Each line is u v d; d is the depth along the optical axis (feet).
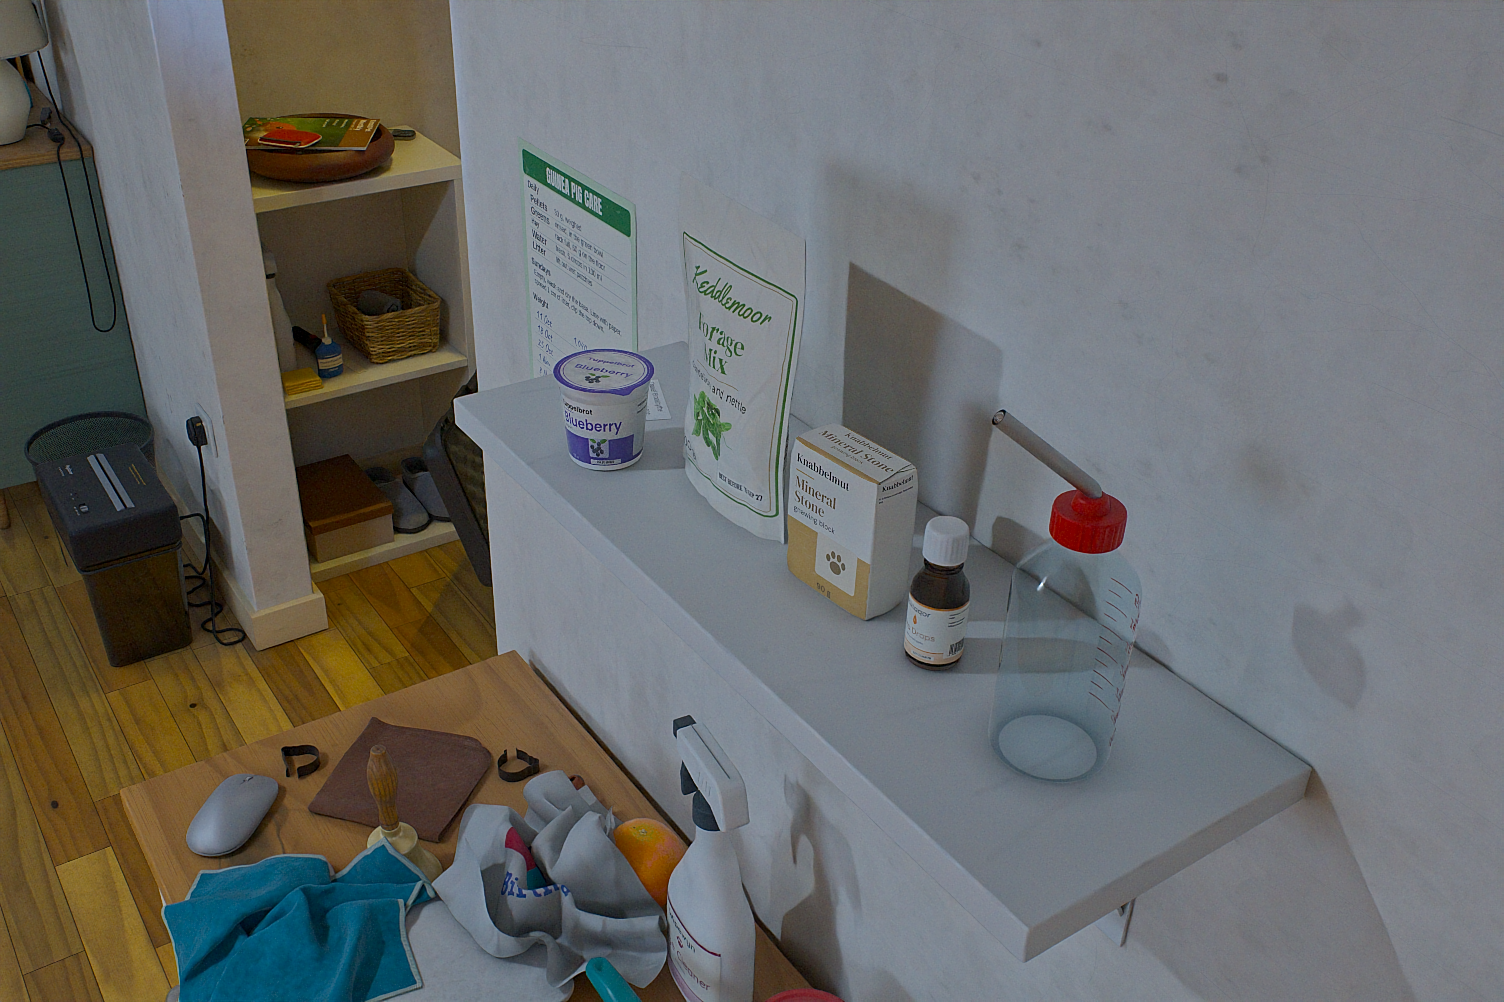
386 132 9.394
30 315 10.149
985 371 2.808
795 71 3.053
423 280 10.556
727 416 2.871
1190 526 2.475
